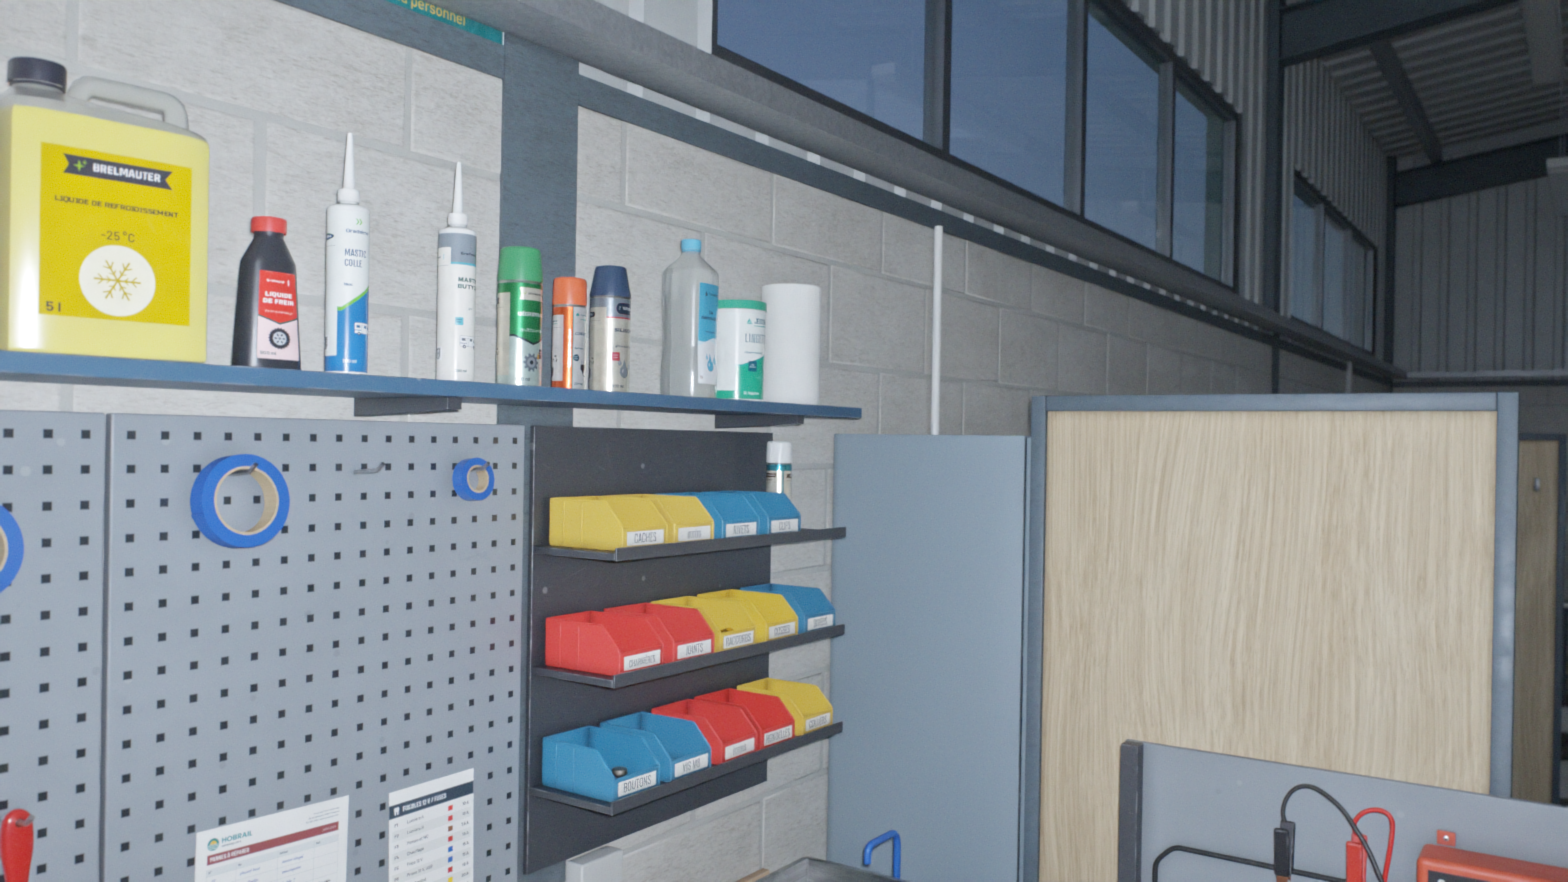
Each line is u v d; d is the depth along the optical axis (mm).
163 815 1394
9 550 1214
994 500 2424
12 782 1260
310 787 1554
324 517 1564
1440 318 9822
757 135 2504
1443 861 1672
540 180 1892
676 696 2181
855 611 2606
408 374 1696
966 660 2457
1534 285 9447
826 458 2622
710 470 2254
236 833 1468
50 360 1094
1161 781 1971
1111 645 2257
